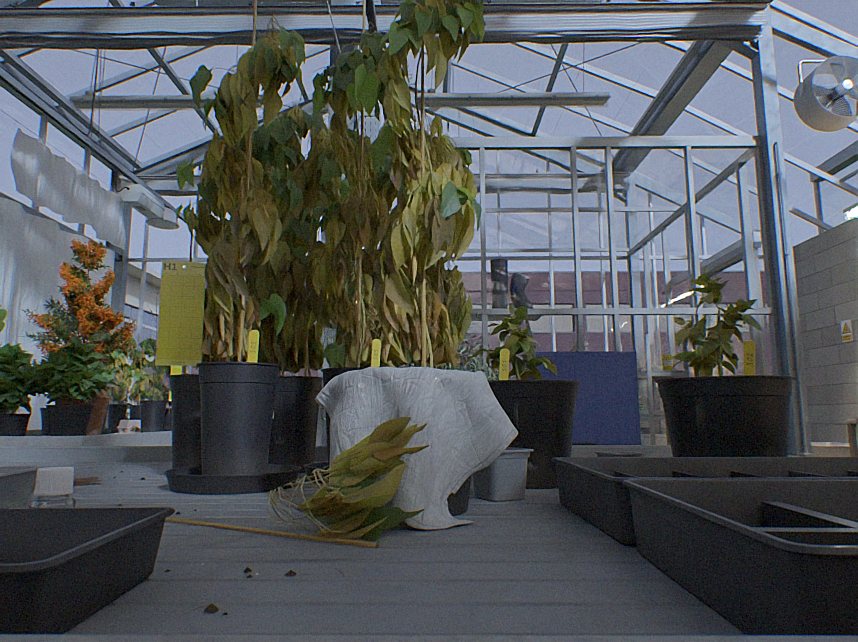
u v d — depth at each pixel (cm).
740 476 91.6
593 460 95.0
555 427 114.5
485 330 403.1
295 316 149.3
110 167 719.5
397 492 74.1
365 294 141.6
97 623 40.2
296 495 105.0
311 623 40.2
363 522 68.3
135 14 414.0
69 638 24.9
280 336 150.6
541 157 729.8
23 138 536.0
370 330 138.8
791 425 386.8
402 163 107.4
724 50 491.1
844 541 44.7
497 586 48.8
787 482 61.2
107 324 335.7
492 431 81.4
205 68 124.3
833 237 629.4
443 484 81.4
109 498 101.6
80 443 280.2
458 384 82.0
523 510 87.9
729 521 37.6
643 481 61.9
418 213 94.5
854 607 30.3
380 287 96.6
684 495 61.3
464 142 422.9
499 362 127.5
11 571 32.9
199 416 140.6
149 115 666.2
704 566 42.9
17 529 52.7
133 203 493.4
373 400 81.6
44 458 184.9
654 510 53.2
